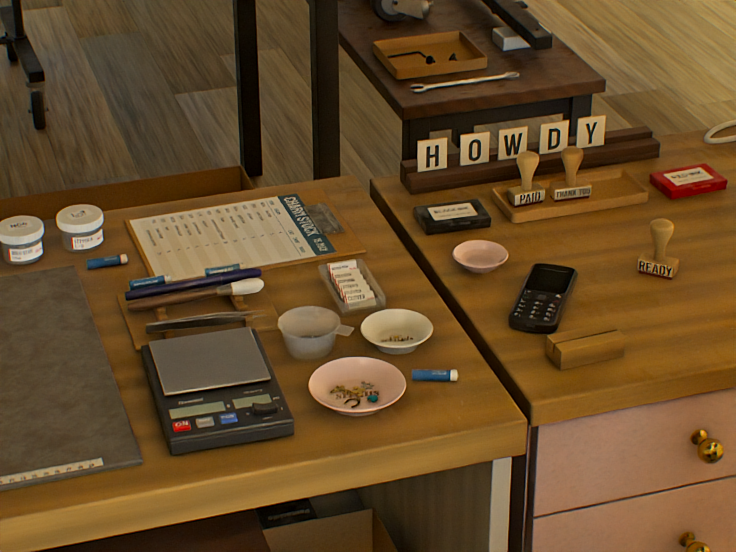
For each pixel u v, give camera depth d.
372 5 3.599
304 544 1.922
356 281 1.714
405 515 1.871
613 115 4.285
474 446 1.512
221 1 5.035
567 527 1.647
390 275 1.751
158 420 1.519
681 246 1.804
